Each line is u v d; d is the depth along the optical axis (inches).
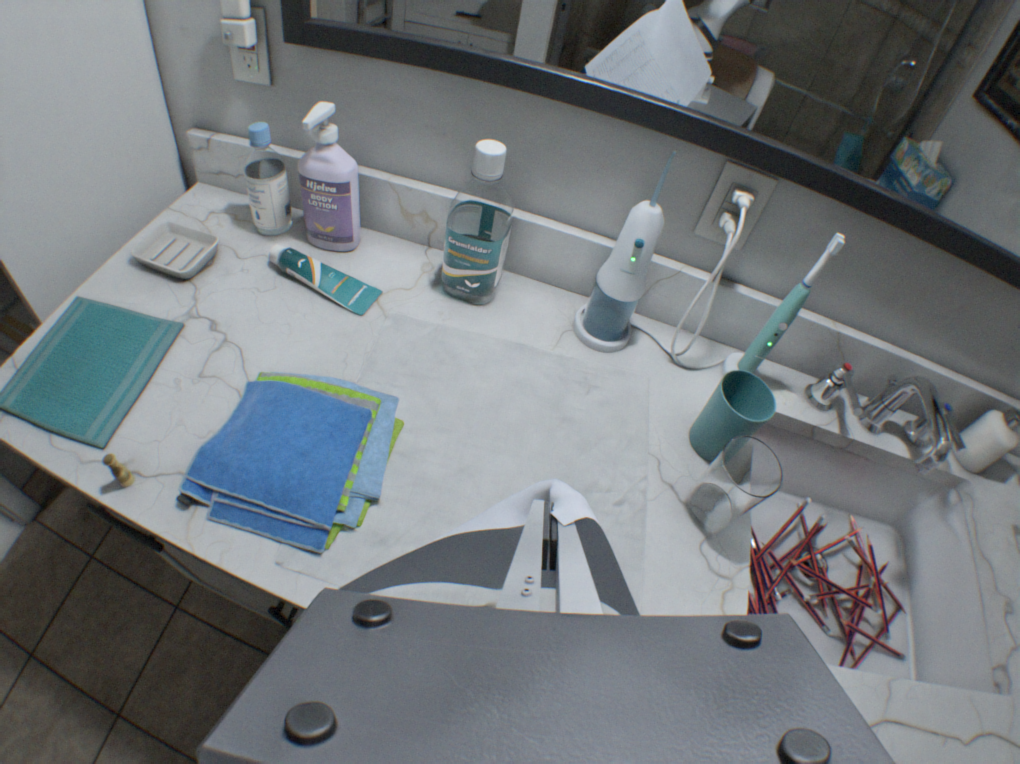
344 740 1.99
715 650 2.70
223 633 45.57
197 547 18.53
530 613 3.13
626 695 2.37
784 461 30.41
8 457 43.18
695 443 24.92
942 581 26.15
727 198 24.34
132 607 44.86
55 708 36.73
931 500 28.93
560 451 24.09
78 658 40.27
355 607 2.96
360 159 29.28
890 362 27.18
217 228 30.23
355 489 20.64
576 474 23.45
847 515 31.84
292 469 20.01
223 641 45.06
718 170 23.71
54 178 23.27
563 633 2.92
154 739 37.73
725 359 29.38
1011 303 22.45
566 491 7.50
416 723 2.14
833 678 2.34
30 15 17.99
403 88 25.25
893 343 27.16
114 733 37.02
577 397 26.21
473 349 27.13
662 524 22.46
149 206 31.50
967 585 24.20
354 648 2.66
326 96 26.67
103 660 40.88
